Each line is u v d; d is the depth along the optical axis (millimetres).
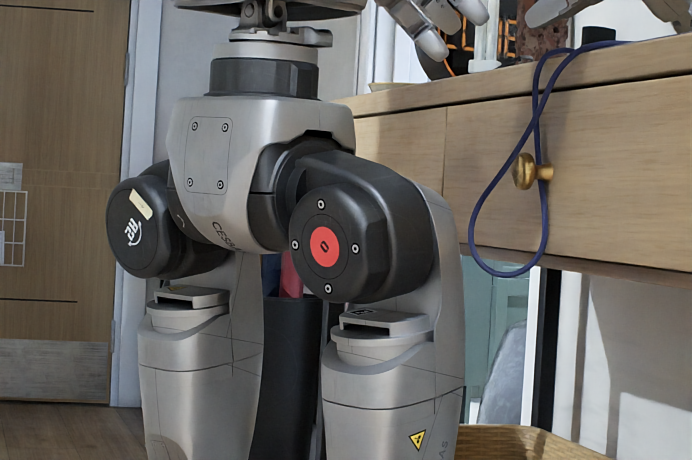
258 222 1140
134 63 4548
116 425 4198
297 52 1166
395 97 1703
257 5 1177
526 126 1294
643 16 1969
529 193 1280
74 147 4509
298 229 1111
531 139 1282
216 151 1148
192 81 4599
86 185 4522
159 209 1229
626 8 2022
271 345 3267
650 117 1063
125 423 4244
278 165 1129
